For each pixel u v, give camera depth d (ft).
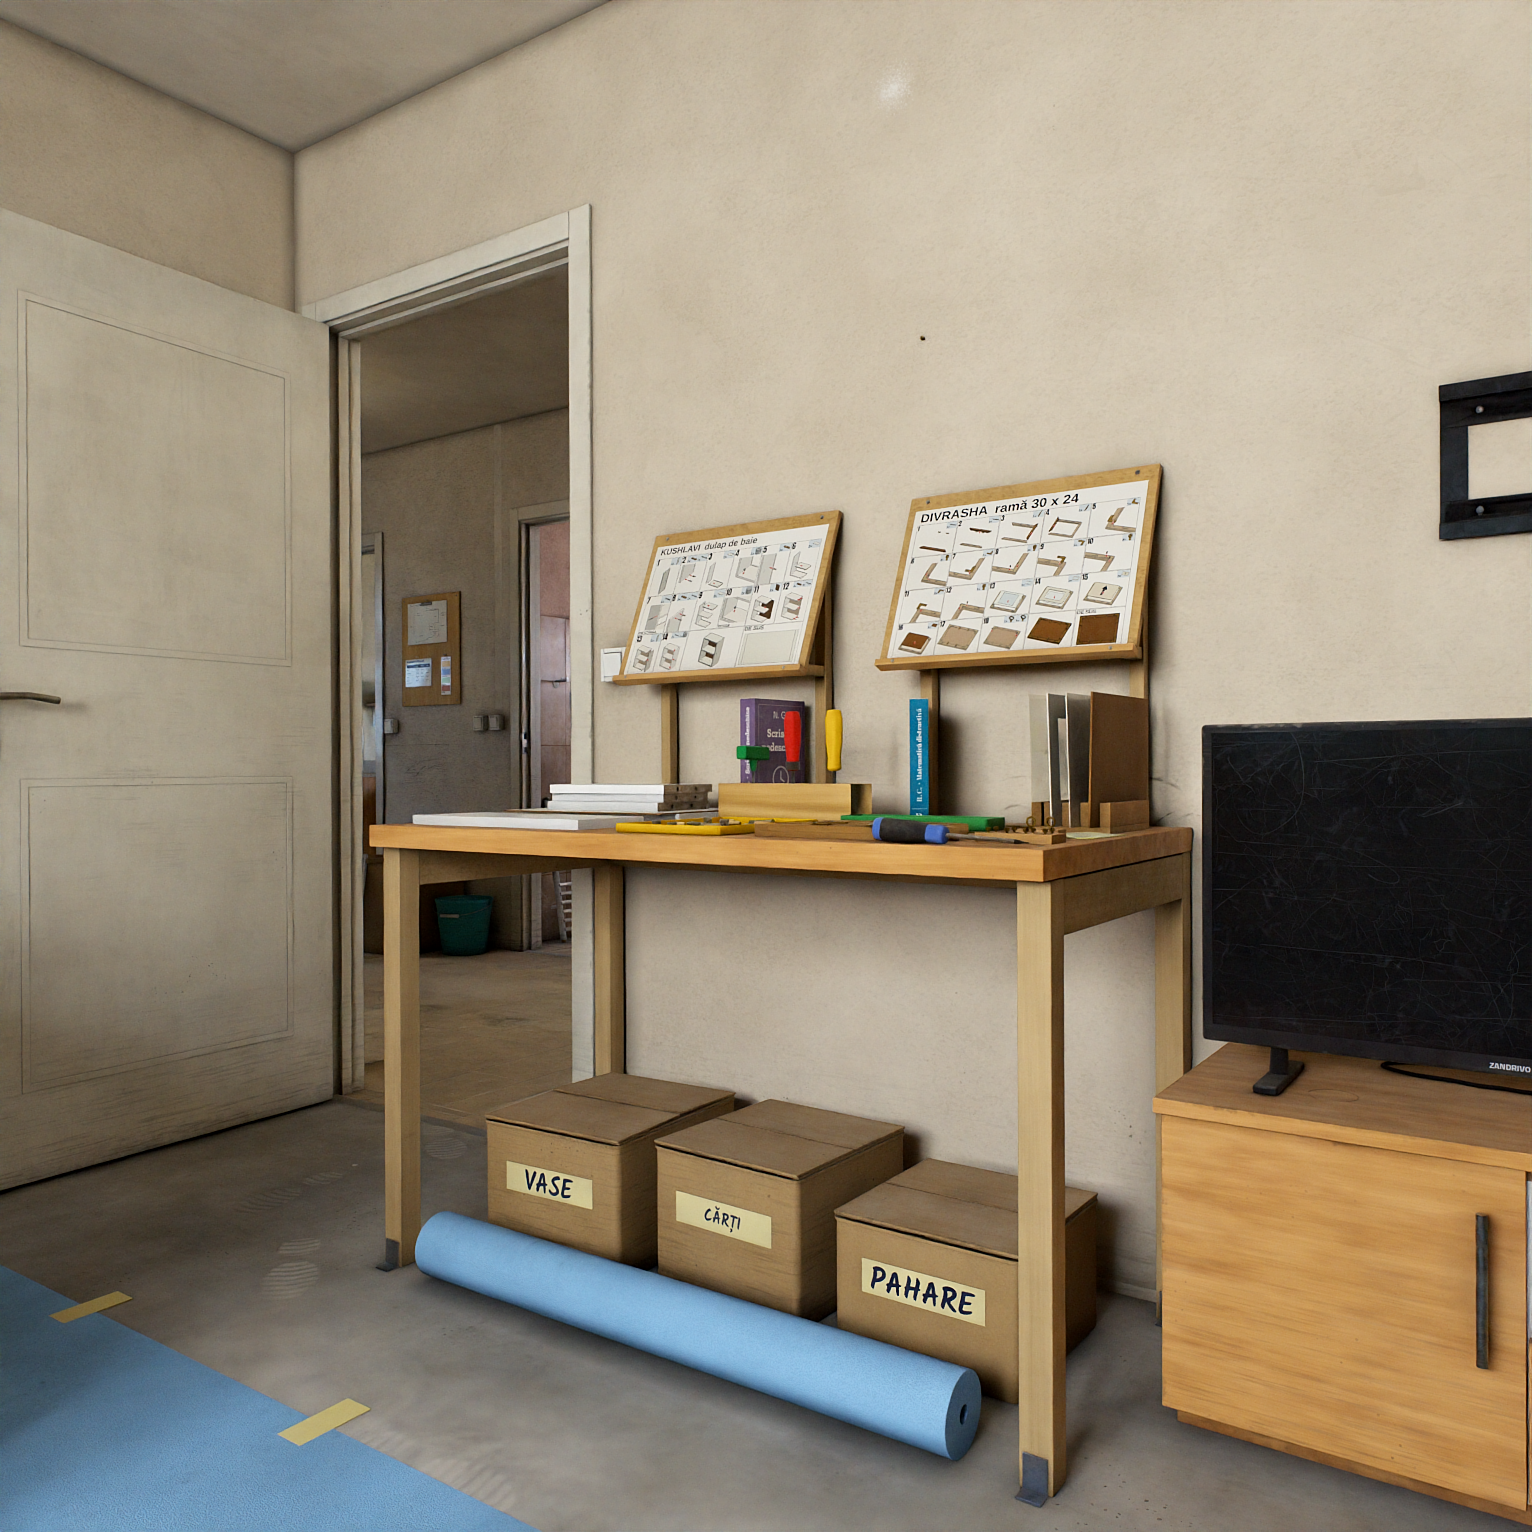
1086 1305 6.121
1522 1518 4.613
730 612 7.716
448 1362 5.901
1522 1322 4.417
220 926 9.625
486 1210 7.927
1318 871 5.223
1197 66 6.375
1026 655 6.364
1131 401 6.580
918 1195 6.227
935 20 7.237
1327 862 5.202
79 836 8.703
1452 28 5.711
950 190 7.186
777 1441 5.198
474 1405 5.502
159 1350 6.023
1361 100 5.933
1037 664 6.891
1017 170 6.947
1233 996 5.424
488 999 15.162
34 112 9.051
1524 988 4.797
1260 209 6.200
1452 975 4.938
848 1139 6.740
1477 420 5.649
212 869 9.568
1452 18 5.711
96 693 8.807
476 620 19.654
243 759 9.798
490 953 18.927
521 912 19.097
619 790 7.384
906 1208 6.045
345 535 10.764
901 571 7.093
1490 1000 4.863
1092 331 6.701
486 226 9.435
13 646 8.332
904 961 7.382
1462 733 4.915
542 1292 6.235
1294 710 6.118
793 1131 6.892
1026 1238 4.843
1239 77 6.256
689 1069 8.330
